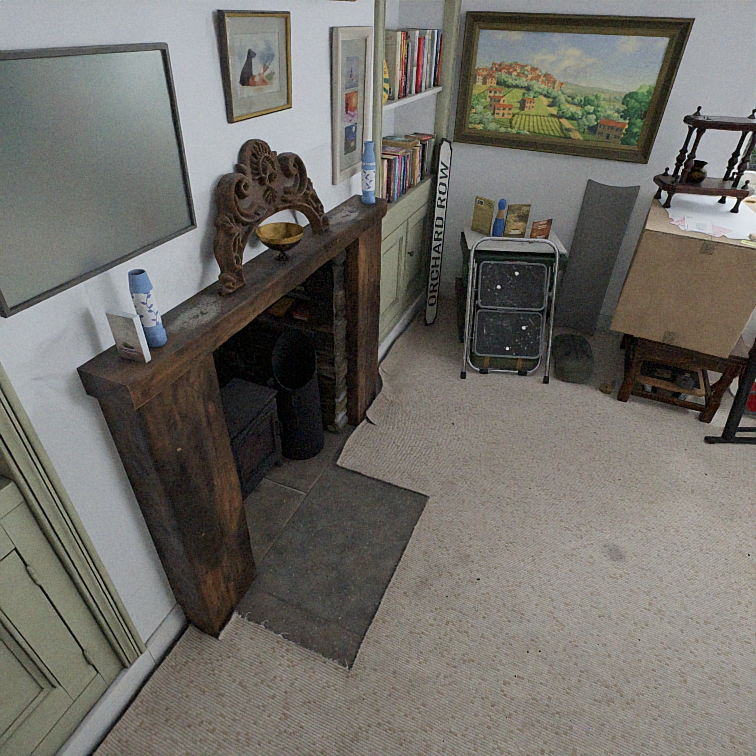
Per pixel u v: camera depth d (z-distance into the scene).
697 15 2.311
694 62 2.403
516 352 2.765
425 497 2.126
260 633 1.640
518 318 2.765
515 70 2.690
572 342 2.948
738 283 2.122
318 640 1.634
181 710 1.462
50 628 1.152
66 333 0.996
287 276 1.460
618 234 2.867
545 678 1.559
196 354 1.165
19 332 0.908
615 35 2.446
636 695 1.526
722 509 2.117
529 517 2.056
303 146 1.614
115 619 1.323
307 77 1.538
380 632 1.658
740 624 1.715
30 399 0.960
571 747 1.413
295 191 1.524
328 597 1.754
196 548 1.398
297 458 2.271
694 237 2.113
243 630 1.649
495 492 2.159
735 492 2.195
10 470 0.950
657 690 1.539
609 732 1.446
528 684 1.543
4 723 1.117
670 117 2.552
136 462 1.195
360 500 2.104
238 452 1.847
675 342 2.368
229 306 1.270
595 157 2.738
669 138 2.600
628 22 2.385
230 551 1.586
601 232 2.888
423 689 1.524
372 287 2.157
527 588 1.801
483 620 1.702
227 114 1.253
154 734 1.412
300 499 2.097
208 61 1.157
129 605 1.389
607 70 2.534
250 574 1.759
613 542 1.969
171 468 1.207
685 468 2.304
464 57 2.727
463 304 2.914
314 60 1.549
